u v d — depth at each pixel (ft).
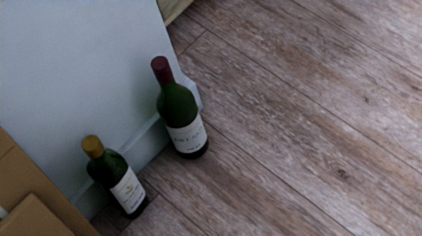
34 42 3.134
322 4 4.915
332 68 4.627
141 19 3.640
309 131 4.415
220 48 4.870
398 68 4.541
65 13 3.179
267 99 4.590
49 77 3.349
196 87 4.408
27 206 3.279
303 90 4.578
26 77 3.226
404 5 4.790
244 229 4.153
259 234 4.120
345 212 4.099
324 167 4.270
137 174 4.471
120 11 3.471
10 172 3.172
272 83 4.647
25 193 3.304
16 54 3.091
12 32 2.997
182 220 4.251
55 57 3.299
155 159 4.503
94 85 3.658
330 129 4.396
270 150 4.393
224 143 4.476
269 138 4.438
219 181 4.343
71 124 3.702
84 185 4.118
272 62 4.735
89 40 3.417
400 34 4.673
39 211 3.346
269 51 4.786
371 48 4.657
